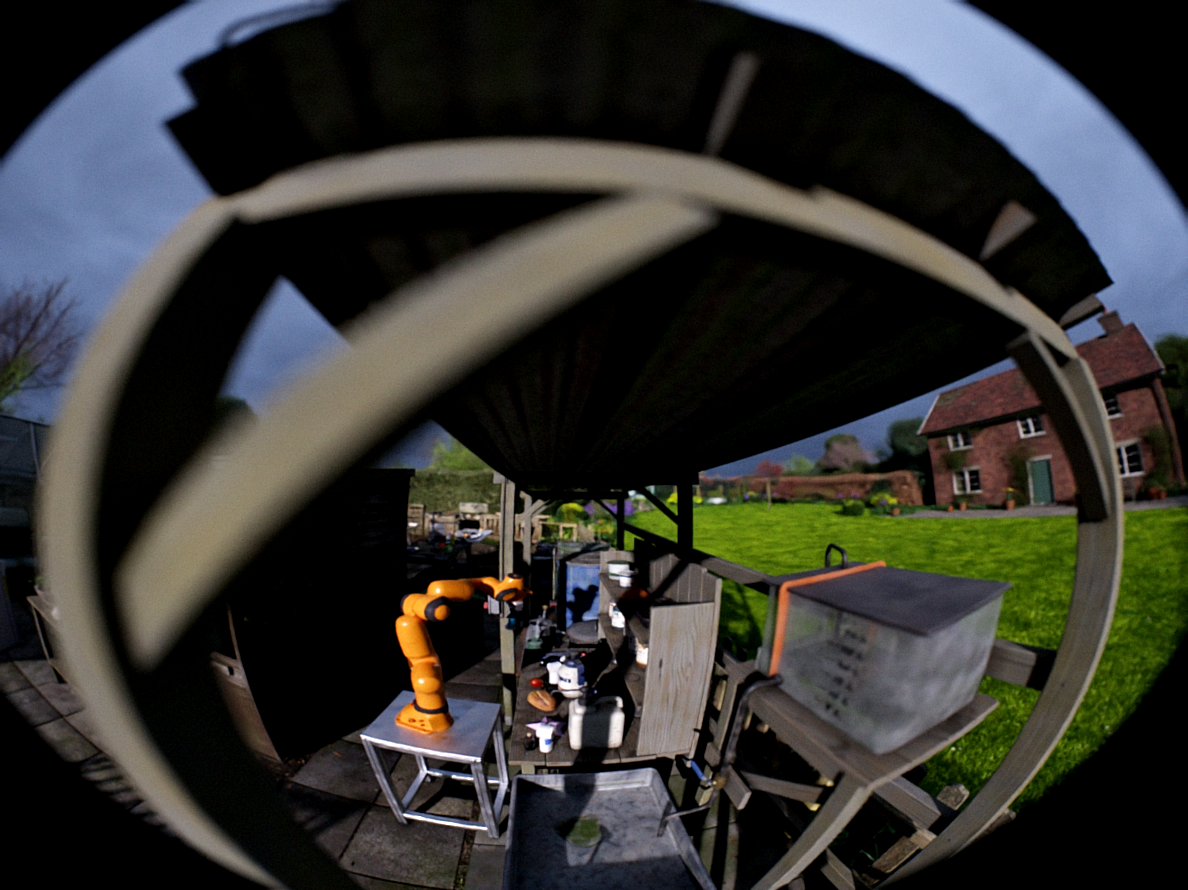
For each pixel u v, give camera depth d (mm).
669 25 69
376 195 129
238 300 137
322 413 91
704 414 957
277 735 651
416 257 335
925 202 175
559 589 2427
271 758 526
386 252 313
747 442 1343
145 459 87
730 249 180
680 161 157
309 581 1412
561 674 1096
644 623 921
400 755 891
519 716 872
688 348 552
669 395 814
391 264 334
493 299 108
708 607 817
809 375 542
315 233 149
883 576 491
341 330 399
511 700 1442
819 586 517
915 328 401
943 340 429
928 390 566
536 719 857
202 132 71
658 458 1452
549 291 110
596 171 141
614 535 10829
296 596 1261
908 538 5973
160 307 85
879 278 179
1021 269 201
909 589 384
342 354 97
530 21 70
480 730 747
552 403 850
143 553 64
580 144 156
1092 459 138
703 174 152
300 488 84
